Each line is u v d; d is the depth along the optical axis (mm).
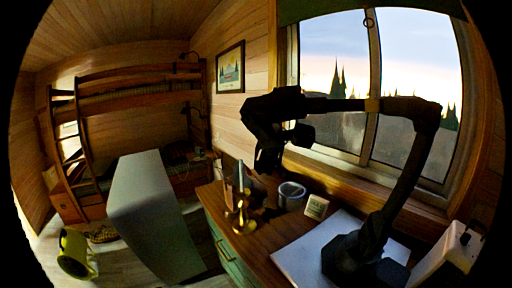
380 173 496
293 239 421
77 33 493
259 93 920
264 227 478
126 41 1419
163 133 2329
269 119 266
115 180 625
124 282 515
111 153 1769
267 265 333
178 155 1784
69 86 951
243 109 268
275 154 326
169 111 2316
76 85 637
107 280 426
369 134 512
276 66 739
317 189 704
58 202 562
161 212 580
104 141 1650
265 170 311
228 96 1256
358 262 224
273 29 684
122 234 439
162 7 960
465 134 159
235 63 1058
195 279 795
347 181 539
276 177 813
